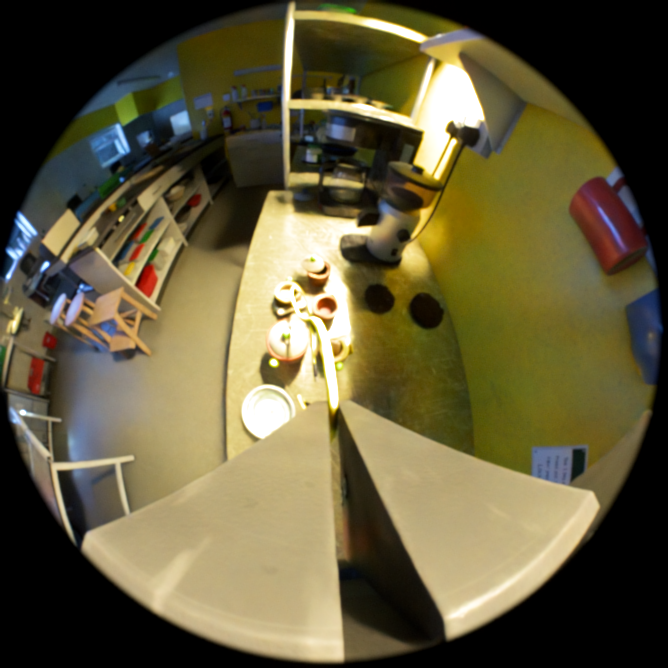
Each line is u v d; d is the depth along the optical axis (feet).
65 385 2.244
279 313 1.216
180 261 4.950
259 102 3.813
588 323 0.302
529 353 0.679
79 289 2.343
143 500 1.939
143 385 3.286
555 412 0.442
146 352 3.470
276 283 1.380
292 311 1.264
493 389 0.942
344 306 1.358
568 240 0.343
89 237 1.435
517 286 0.750
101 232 1.631
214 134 4.851
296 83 3.310
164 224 3.865
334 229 1.712
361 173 1.442
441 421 1.080
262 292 1.337
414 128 0.839
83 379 2.692
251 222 5.909
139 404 3.062
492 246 0.896
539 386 0.583
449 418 1.091
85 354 3.034
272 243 1.556
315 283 1.335
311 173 2.324
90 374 2.864
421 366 1.232
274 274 1.413
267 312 1.276
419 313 1.352
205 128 4.350
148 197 2.672
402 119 1.153
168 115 4.808
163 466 2.592
